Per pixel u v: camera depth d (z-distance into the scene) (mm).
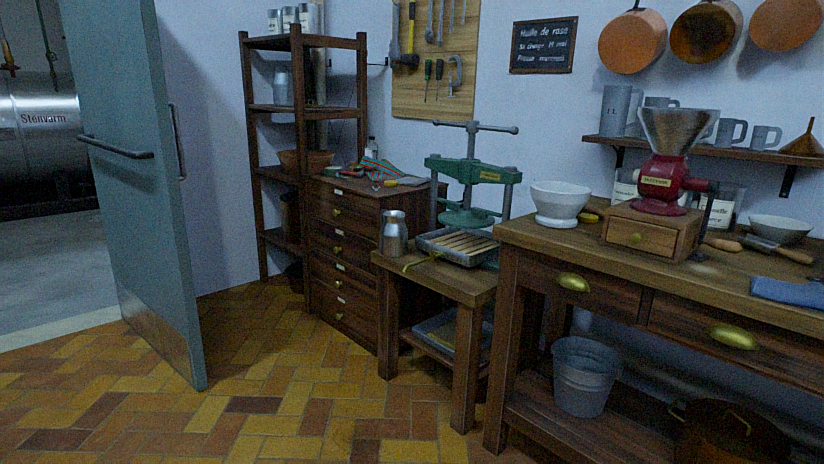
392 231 1785
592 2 1696
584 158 1840
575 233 1338
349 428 1746
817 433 1363
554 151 1930
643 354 1826
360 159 2590
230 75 2587
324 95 2918
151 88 1526
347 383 2009
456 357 1656
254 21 2608
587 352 1638
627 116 1627
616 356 1542
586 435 1441
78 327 2394
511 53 1970
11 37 4602
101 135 2002
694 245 1184
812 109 1314
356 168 2279
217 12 2459
